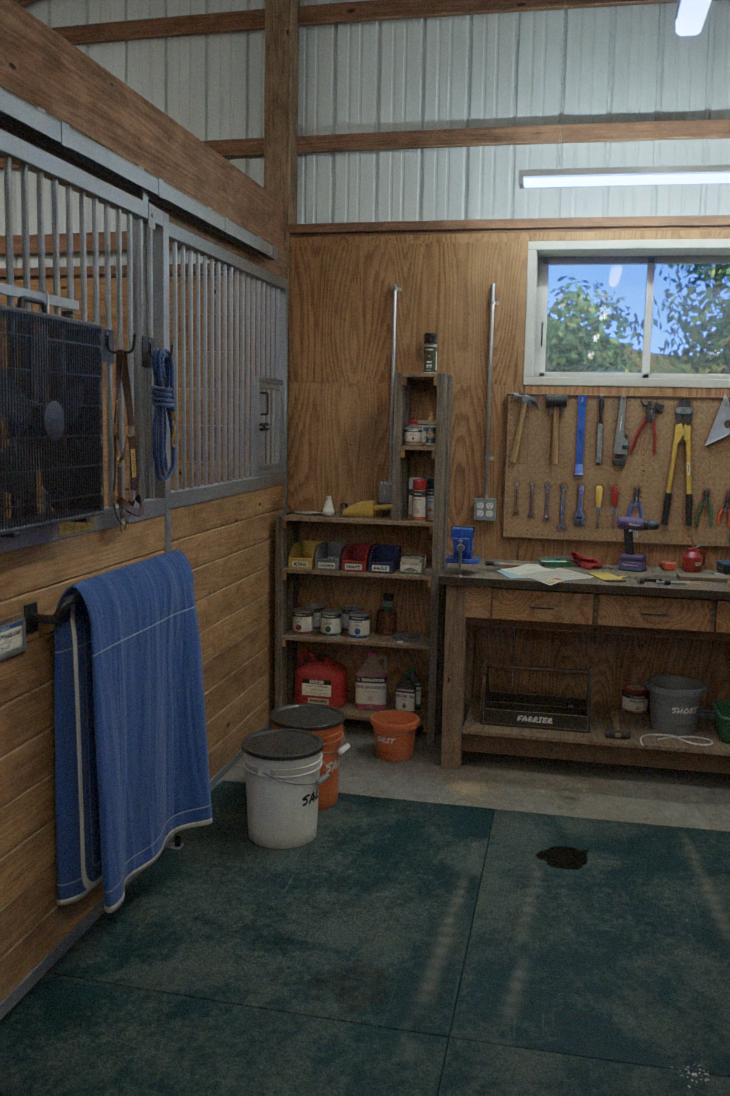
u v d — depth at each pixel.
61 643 2.518
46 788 2.583
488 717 4.334
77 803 2.621
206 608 3.887
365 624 4.642
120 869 2.638
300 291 4.729
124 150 3.022
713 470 4.397
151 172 3.176
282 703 4.762
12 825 2.425
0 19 2.333
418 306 4.614
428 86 4.633
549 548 4.636
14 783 2.424
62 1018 2.452
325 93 4.745
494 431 4.617
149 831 2.844
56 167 2.464
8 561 2.355
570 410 4.501
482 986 2.637
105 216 2.785
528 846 3.524
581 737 4.188
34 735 2.512
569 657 4.687
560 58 4.490
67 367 2.362
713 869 3.354
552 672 4.715
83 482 2.589
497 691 4.609
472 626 4.665
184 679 3.050
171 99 4.919
